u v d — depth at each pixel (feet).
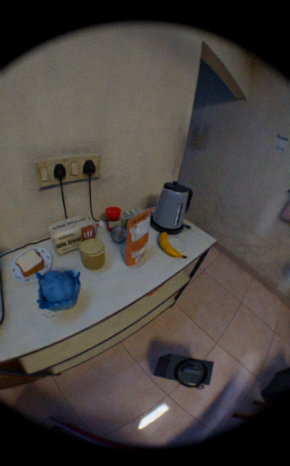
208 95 3.762
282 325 3.028
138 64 1.013
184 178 6.656
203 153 5.340
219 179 5.250
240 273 5.218
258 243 4.641
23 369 1.027
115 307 1.199
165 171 2.637
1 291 0.979
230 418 1.012
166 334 3.201
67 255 1.609
